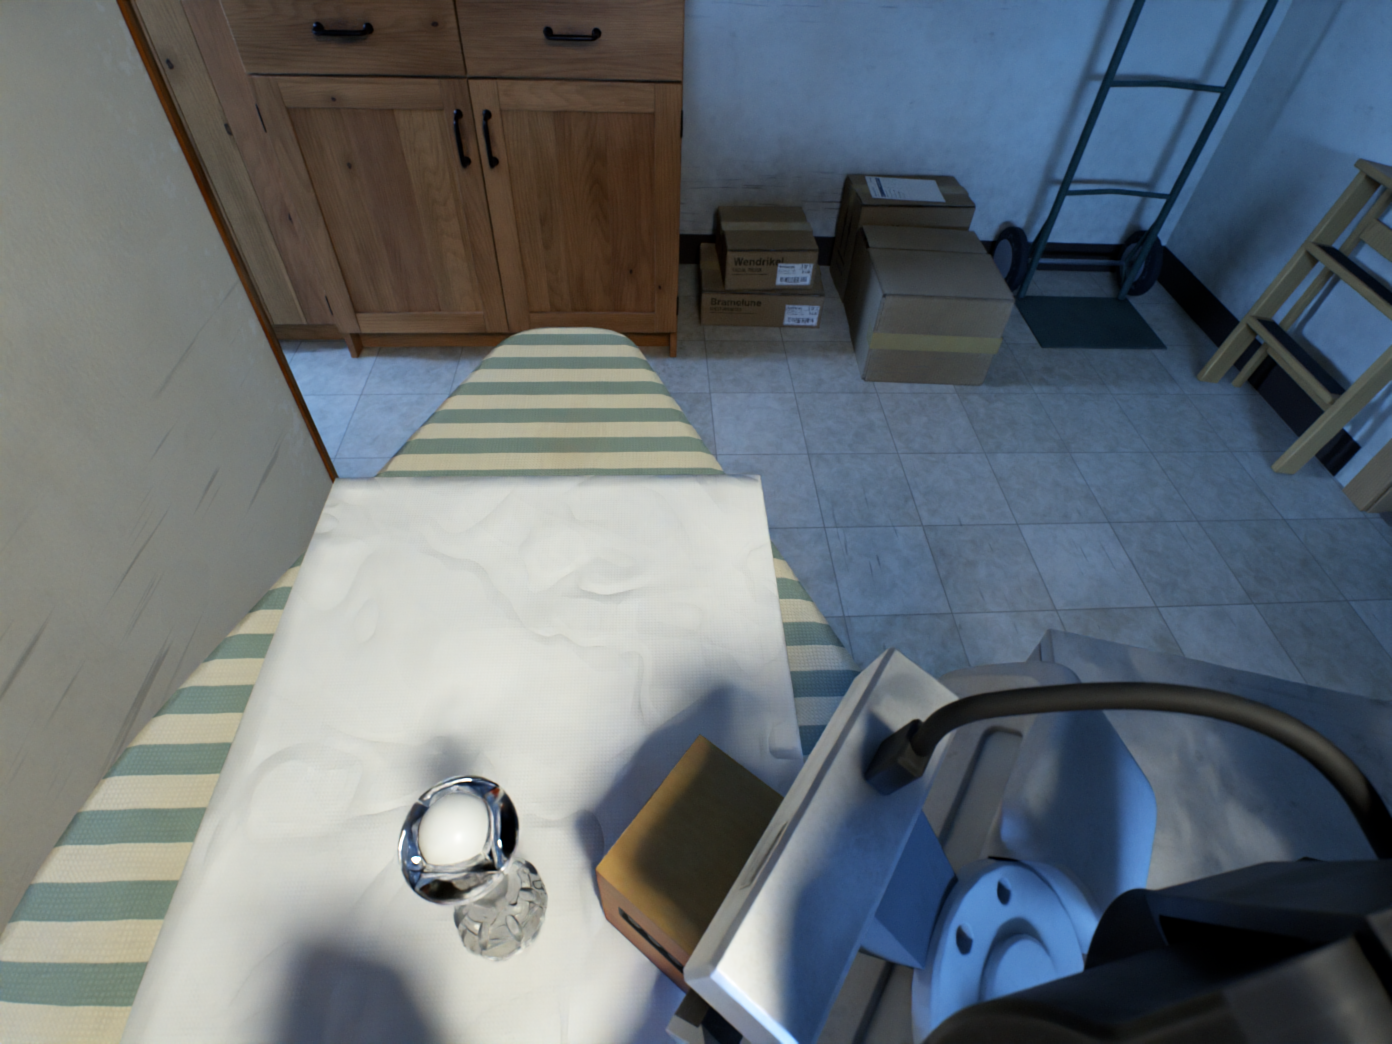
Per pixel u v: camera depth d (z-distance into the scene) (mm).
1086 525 1627
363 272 1731
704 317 2072
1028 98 2013
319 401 1795
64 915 267
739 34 1860
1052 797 183
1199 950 104
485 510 411
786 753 322
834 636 371
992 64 1944
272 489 664
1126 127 2085
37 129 402
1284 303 1918
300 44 1368
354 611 361
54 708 413
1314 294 1784
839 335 2090
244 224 1657
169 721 321
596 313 1846
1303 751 112
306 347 1943
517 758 314
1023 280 2227
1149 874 353
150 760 308
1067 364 2050
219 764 309
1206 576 1541
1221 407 1950
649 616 368
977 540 1582
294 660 341
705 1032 216
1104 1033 76
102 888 274
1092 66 1959
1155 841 364
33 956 256
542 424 467
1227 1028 66
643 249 1735
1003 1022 85
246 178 1582
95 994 250
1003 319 1806
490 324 1849
